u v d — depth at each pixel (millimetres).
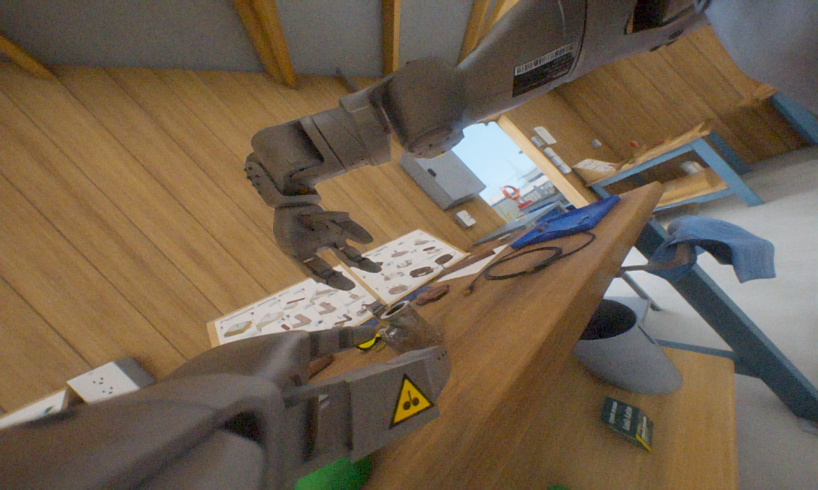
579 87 2215
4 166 502
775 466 390
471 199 1121
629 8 97
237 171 706
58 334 444
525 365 126
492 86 137
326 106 964
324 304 564
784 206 1062
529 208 2299
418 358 80
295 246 204
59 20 579
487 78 135
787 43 54
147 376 465
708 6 70
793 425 423
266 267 637
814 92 62
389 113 156
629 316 503
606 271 200
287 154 145
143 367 472
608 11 99
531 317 170
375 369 74
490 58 127
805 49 52
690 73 1712
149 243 553
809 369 485
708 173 1618
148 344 488
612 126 2241
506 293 244
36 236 481
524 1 107
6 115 535
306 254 221
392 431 59
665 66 1771
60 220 505
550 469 422
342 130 145
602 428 442
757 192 1315
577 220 403
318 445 58
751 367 427
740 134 1743
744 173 1671
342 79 1071
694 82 1727
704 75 1675
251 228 660
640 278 1104
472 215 1079
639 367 432
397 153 1031
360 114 138
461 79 141
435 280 614
